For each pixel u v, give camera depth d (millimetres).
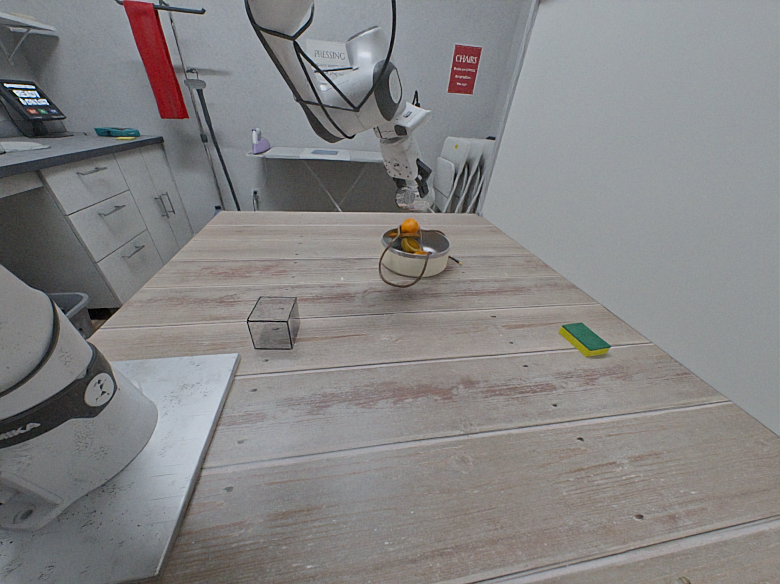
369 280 775
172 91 1654
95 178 1427
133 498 317
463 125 2211
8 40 1561
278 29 354
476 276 832
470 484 363
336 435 406
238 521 317
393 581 284
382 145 657
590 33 747
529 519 335
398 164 666
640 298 646
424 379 501
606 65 707
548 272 882
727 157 496
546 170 918
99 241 1439
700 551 320
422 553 304
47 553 275
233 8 1655
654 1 598
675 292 579
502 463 388
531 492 360
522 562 303
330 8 1715
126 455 343
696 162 538
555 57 866
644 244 634
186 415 402
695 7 532
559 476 378
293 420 421
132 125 1905
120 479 331
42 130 1618
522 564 301
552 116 885
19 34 1591
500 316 672
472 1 1793
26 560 270
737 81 480
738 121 481
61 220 1281
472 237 1093
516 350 578
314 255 882
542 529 328
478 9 1820
